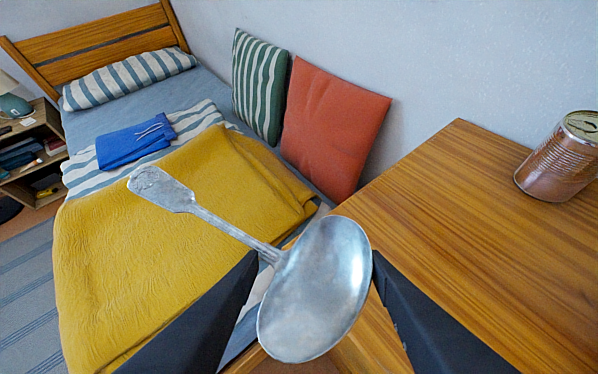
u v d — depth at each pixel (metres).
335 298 0.132
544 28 0.354
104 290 0.590
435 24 0.463
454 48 0.459
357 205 0.394
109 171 0.923
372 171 0.864
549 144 0.330
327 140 0.745
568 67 0.356
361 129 0.673
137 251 0.650
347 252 0.141
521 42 0.381
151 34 1.727
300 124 0.820
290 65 0.924
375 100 0.626
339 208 0.393
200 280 0.578
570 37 0.339
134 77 1.484
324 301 0.133
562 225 0.341
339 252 0.144
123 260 0.638
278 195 0.695
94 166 0.940
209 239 0.648
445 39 0.463
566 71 0.359
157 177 0.171
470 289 0.301
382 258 0.123
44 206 1.632
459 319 0.282
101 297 0.577
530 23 0.363
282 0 0.768
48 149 1.555
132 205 0.749
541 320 0.274
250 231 0.643
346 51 0.671
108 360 0.490
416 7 0.474
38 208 1.619
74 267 0.619
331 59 0.733
